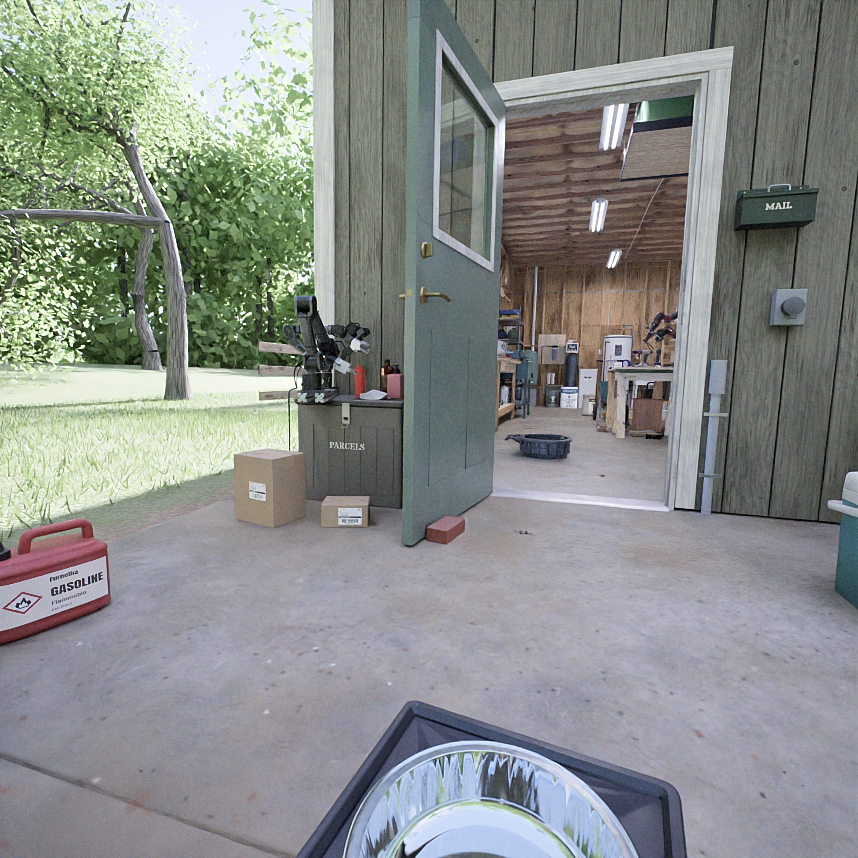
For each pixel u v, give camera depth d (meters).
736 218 2.179
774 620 1.324
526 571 1.623
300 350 2.683
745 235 2.201
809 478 2.227
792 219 2.062
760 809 0.741
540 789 0.441
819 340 2.160
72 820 0.702
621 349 9.356
